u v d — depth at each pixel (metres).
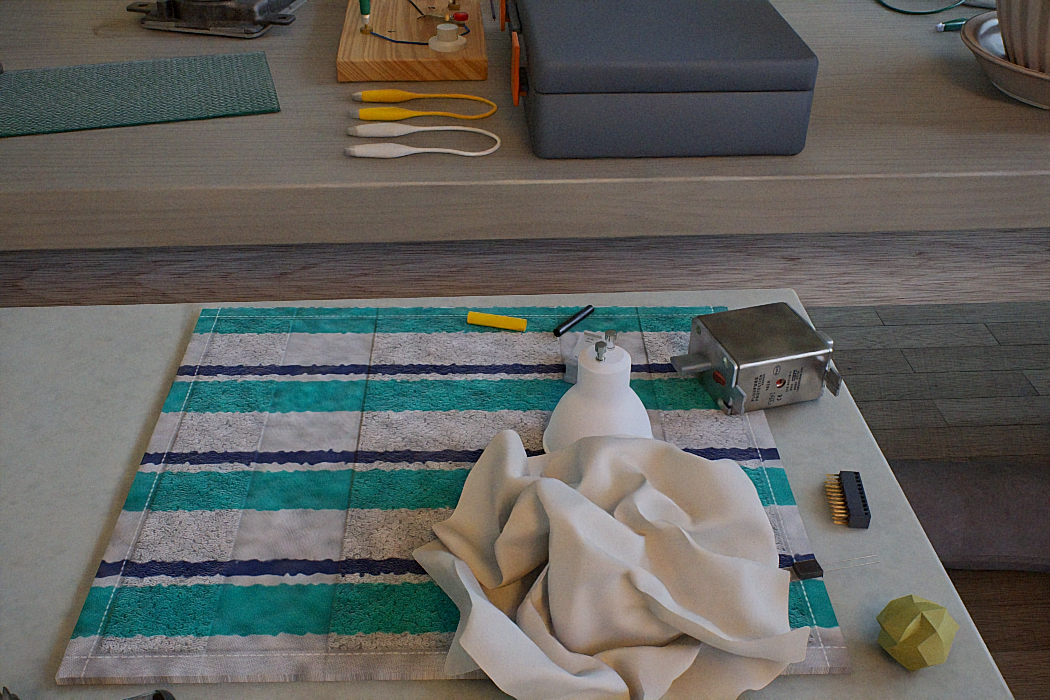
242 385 0.521
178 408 0.506
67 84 0.708
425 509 0.451
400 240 0.622
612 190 0.613
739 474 0.408
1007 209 0.638
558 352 0.548
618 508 0.395
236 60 0.750
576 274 0.697
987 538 1.336
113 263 0.669
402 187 0.603
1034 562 1.341
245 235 0.613
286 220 0.609
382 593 0.413
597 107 0.612
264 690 0.380
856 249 0.701
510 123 0.674
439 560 0.399
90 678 0.379
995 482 1.363
